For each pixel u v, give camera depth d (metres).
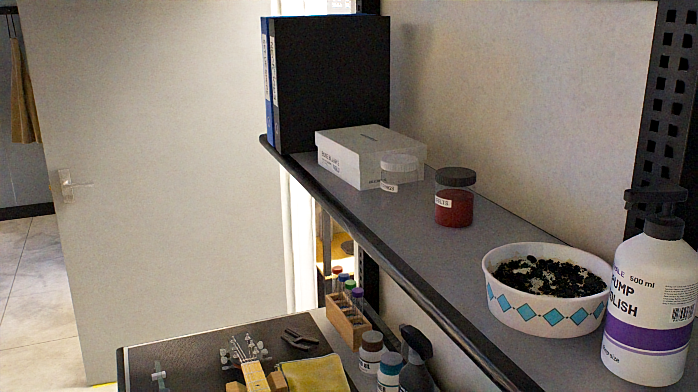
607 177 0.896
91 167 2.585
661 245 0.558
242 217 2.829
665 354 0.571
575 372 0.610
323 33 1.329
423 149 1.173
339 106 1.393
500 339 0.667
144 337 2.894
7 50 4.616
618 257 0.582
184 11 2.484
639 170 0.763
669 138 0.715
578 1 0.904
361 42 1.363
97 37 2.432
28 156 4.893
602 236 0.921
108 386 2.908
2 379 2.969
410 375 1.256
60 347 3.225
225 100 2.640
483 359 0.646
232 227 2.832
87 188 2.608
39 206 5.028
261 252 2.910
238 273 2.914
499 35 1.100
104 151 2.578
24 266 4.155
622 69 0.843
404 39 1.458
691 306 0.560
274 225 2.883
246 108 2.674
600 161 0.905
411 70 1.445
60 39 2.400
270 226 2.879
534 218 1.073
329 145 1.230
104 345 2.855
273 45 1.320
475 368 1.342
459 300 0.749
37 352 3.183
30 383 2.937
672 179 0.719
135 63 2.499
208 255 2.846
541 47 0.996
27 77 4.639
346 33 1.346
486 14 1.129
